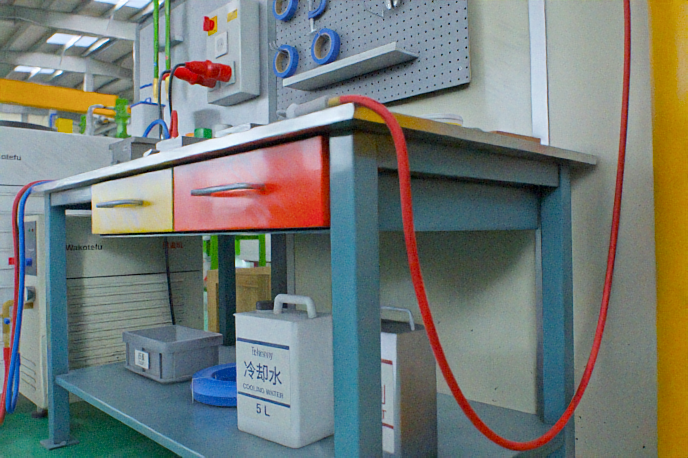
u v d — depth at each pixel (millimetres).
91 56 23958
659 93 762
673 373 739
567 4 1267
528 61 1339
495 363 1408
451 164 905
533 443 862
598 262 1222
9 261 1920
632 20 1166
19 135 2015
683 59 715
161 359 1585
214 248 4859
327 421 1145
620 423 1188
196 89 2461
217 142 910
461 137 848
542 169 1126
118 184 1277
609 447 1204
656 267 795
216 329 2712
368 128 754
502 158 1017
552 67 1295
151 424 1238
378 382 767
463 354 1477
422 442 990
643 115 1153
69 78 27198
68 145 2135
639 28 1156
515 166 1050
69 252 1840
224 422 1247
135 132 2400
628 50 1105
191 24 2494
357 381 740
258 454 1060
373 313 763
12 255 1992
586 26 1236
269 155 859
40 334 1774
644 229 1153
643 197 1154
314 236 1906
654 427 1138
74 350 1840
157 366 1607
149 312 2030
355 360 741
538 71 1315
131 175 1260
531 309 1337
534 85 1323
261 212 874
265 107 2092
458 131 843
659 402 785
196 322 2162
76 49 23019
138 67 2891
